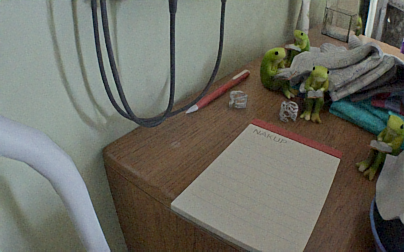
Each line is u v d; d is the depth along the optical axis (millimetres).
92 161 273
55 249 262
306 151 272
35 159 113
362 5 1791
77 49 213
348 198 229
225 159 259
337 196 232
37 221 232
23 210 214
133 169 256
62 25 192
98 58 212
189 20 315
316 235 198
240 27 415
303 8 534
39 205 230
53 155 122
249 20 429
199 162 267
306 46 466
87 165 269
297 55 449
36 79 191
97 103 254
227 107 351
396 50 681
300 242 184
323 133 313
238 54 441
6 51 160
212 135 303
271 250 180
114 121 280
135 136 296
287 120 326
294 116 336
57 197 247
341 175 255
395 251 170
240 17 404
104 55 239
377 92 309
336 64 355
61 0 182
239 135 290
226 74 433
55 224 254
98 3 211
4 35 154
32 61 182
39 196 227
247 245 185
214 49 380
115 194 307
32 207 223
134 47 265
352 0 1497
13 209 204
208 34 356
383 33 1598
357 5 1491
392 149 248
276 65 379
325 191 227
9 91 174
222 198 220
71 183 135
